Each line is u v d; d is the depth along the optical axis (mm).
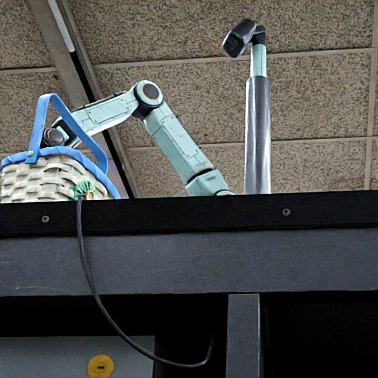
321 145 3803
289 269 1011
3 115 3724
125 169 3958
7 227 1101
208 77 3422
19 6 3118
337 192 1053
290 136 3754
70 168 1205
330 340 1364
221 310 1279
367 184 4064
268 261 1022
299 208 1049
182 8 3082
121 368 1045
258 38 1827
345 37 3174
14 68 3439
